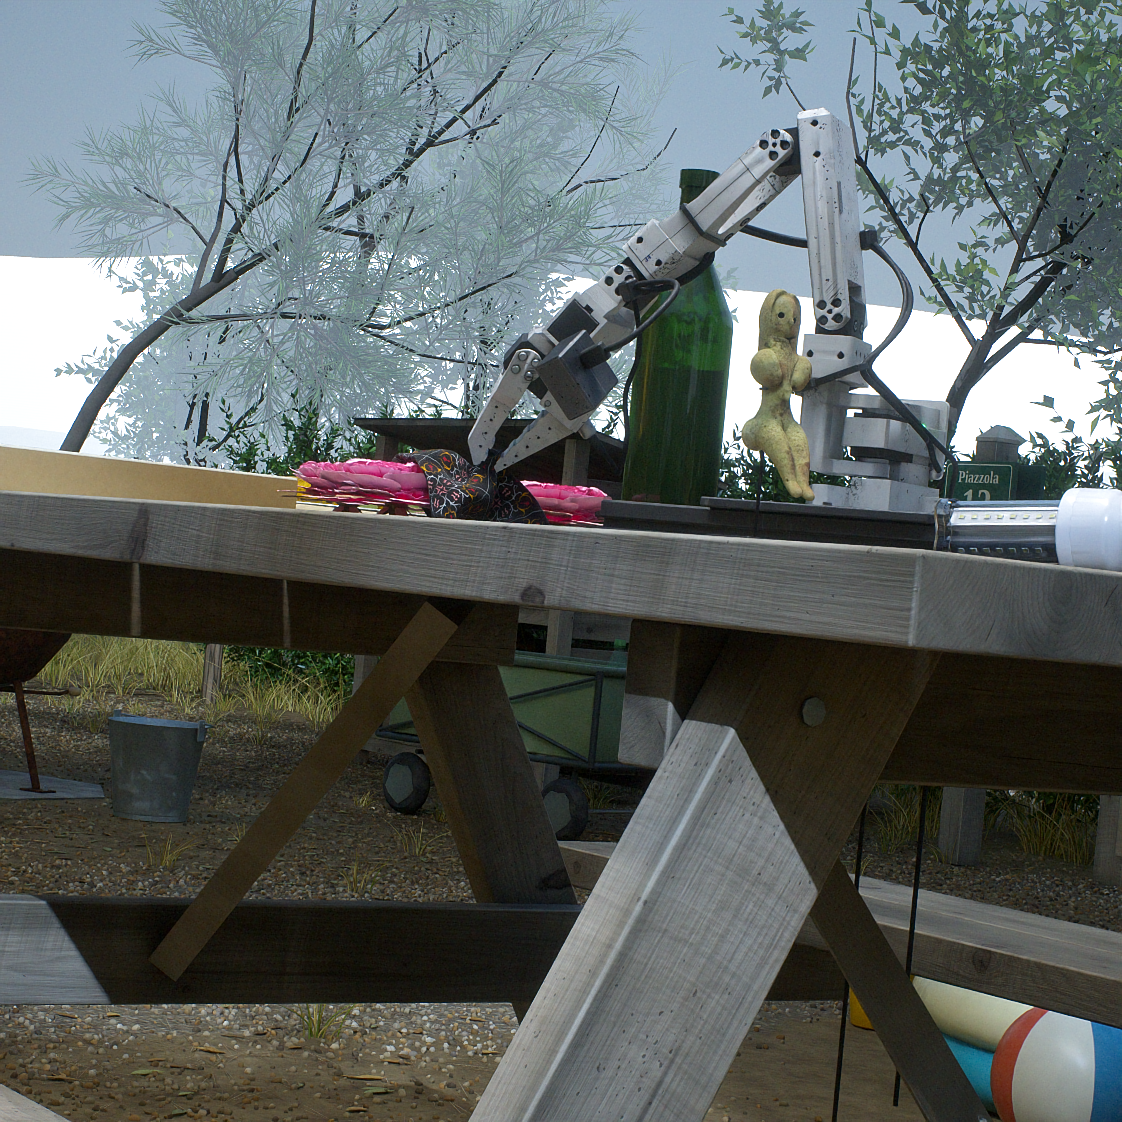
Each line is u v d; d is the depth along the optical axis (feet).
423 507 6.322
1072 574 3.726
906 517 5.473
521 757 8.726
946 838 26.578
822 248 5.780
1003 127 116.545
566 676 24.857
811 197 5.794
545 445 6.091
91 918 7.790
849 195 5.870
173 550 5.426
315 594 8.138
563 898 8.841
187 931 7.760
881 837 28.791
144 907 7.879
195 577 7.919
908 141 121.714
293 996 8.161
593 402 5.770
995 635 3.654
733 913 4.085
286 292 147.958
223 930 8.022
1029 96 113.209
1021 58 117.612
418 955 8.393
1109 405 120.696
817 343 5.772
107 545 5.689
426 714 8.544
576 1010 3.955
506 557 4.406
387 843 23.352
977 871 25.849
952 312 119.415
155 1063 12.386
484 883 8.698
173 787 23.290
